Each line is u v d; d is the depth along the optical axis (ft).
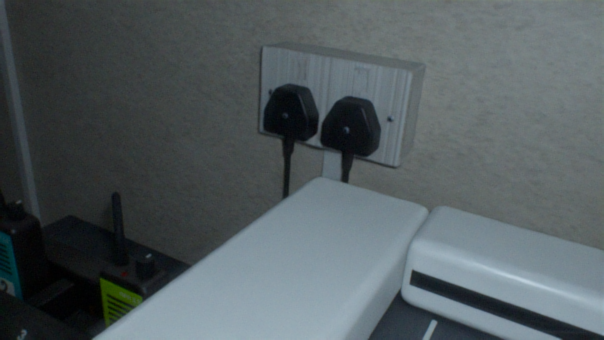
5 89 2.493
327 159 1.697
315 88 1.522
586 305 0.798
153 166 2.210
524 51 1.345
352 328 0.745
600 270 0.857
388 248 0.906
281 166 1.868
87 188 2.500
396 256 0.902
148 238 2.396
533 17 1.308
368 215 1.009
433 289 0.919
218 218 2.120
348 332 0.734
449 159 1.545
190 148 2.064
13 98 2.491
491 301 0.871
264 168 1.910
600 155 1.339
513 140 1.434
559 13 1.277
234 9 1.741
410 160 1.608
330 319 0.724
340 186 1.122
